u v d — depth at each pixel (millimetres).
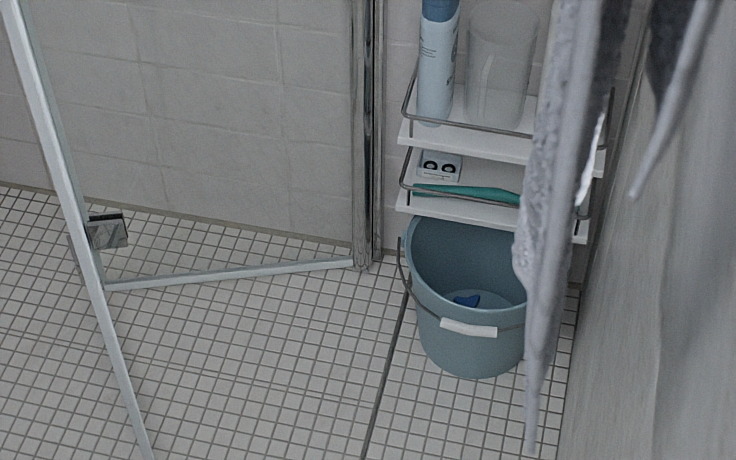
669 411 528
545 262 392
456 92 1329
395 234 1593
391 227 1584
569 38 325
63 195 834
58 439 1427
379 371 1488
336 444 1414
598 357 1028
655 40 369
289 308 1561
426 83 1236
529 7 1235
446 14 1162
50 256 1637
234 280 1597
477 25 1272
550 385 1471
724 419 393
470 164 1416
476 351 1411
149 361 1506
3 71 1532
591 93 392
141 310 1566
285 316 1552
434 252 1493
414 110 1309
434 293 1332
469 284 1567
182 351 1516
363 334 1528
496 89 1339
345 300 1569
